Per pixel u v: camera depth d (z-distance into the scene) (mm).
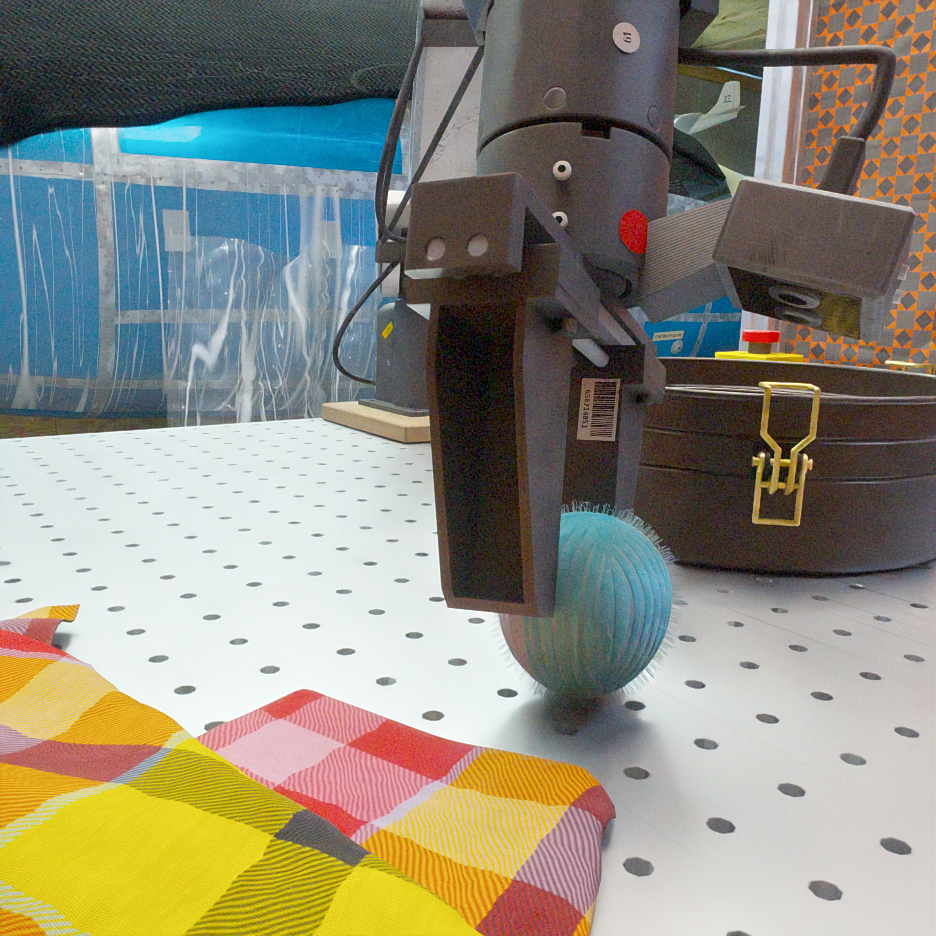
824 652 286
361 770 206
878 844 185
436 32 556
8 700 205
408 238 194
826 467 351
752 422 351
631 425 289
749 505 358
